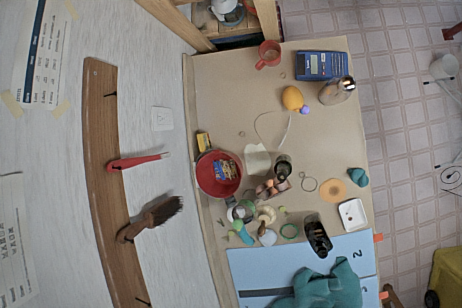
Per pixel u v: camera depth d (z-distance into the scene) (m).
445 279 1.272
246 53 0.864
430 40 1.850
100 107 0.342
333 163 0.792
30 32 0.215
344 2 1.897
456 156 1.571
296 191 0.771
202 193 0.724
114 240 0.292
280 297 0.675
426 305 1.322
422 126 1.705
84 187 0.280
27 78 0.209
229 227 0.737
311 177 0.777
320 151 0.800
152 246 0.407
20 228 0.156
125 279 0.280
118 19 0.438
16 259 0.139
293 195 0.767
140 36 0.529
